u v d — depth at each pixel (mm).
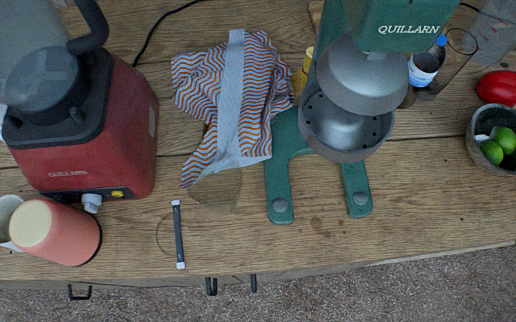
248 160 559
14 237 382
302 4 713
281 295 1323
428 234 519
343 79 261
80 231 449
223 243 513
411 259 1281
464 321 1273
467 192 547
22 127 381
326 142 356
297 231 521
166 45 665
